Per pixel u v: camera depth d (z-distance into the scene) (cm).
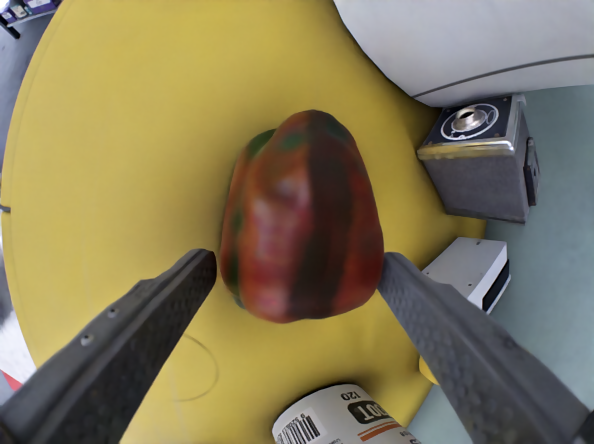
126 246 10.5
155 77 9.8
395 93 16.0
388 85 15.7
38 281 7.8
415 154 17.5
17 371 13.4
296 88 13.0
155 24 8.9
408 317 6.3
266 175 7.6
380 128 15.8
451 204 18.7
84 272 9.4
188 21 9.7
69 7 5.5
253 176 7.8
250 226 7.2
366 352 18.4
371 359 18.9
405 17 9.5
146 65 9.4
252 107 12.2
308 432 12.6
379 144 15.9
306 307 7.1
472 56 9.0
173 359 12.0
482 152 11.7
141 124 10.0
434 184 18.6
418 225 18.6
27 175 7.0
